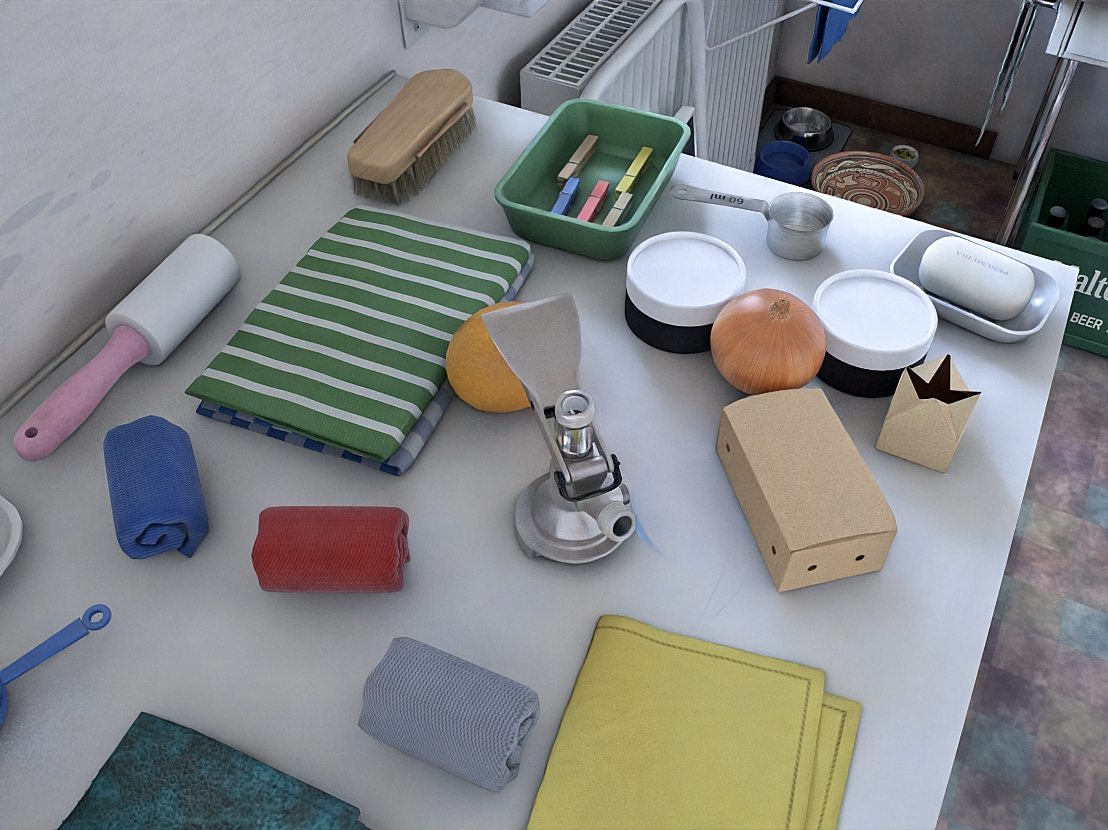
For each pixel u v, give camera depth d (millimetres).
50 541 659
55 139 700
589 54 1263
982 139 2444
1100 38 1592
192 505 628
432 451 708
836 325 726
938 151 2500
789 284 821
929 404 661
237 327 793
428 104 917
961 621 614
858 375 722
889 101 2504
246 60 847
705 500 678
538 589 633
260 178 918
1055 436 1881
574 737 561
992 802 1426
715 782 546
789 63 2562
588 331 786
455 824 536
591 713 570
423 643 558
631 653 592
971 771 1457
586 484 593
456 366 692
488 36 1202
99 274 782
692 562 645
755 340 687
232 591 633
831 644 605
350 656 603
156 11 741
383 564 591
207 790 524
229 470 698
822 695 577
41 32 659
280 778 529
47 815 538
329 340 734
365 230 826
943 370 694
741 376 697
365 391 700
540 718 576
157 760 539
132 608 625
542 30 1325
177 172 820
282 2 861
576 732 563
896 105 2503
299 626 616
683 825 531
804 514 607
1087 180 2068
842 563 619
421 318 750
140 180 787
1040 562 1695
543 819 528
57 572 643
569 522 629
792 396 669
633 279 754
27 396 746
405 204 896
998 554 646
